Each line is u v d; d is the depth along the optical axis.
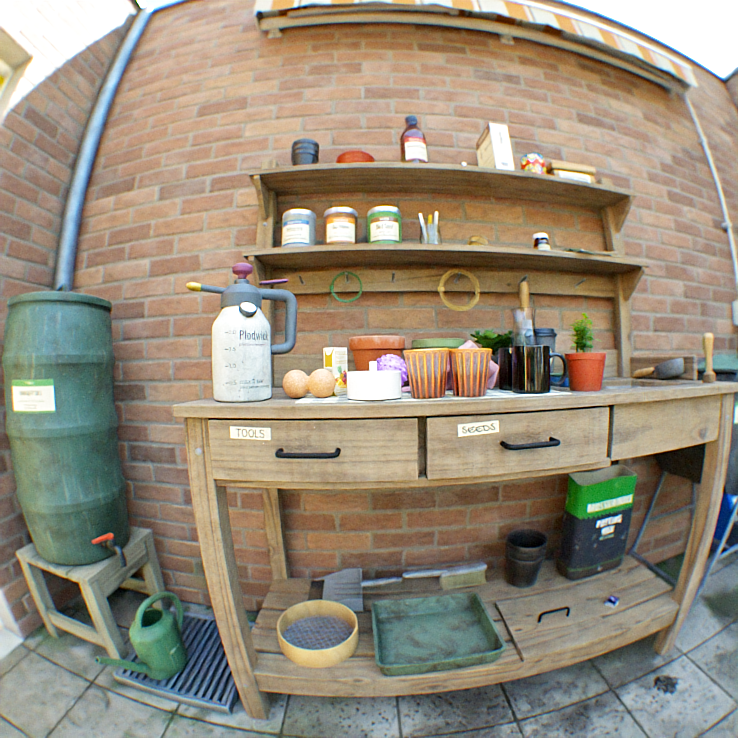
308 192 1.052
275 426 0.582
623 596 0.768
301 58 1.080
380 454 0.587
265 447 0.582
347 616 0.819
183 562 1.089
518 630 0.720
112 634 0.676
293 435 0.583
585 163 1.111
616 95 1.114
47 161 0.838
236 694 0.668
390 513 1.105
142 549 0.956
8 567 0.633
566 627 0.690
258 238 1.025
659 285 1.123
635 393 0.591
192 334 1.084
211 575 0.594
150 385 1.082
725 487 0.735
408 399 0.628
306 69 1.084
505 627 0.758
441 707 0.665
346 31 1.085
